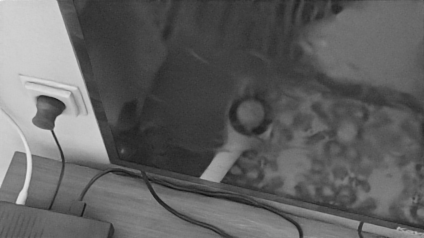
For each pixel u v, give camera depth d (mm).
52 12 728
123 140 711
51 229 978
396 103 517
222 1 454
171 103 608
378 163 615
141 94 606
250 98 564
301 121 579
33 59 837
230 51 507
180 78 563
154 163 749
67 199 1036
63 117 976
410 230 743
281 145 631
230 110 592
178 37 507
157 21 495
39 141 1086
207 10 468
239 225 1021
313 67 500
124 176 1054
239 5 454
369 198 692
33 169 1057
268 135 618
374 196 684
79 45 555
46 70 855
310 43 473
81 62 580
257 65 516
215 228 1013
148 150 719
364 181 658
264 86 541
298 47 481
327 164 643
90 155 1087
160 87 585
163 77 568
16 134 1082
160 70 559
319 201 732
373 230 1082
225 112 598
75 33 539
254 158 672
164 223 1021
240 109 586
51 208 1029
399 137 563
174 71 555
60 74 856
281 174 691
